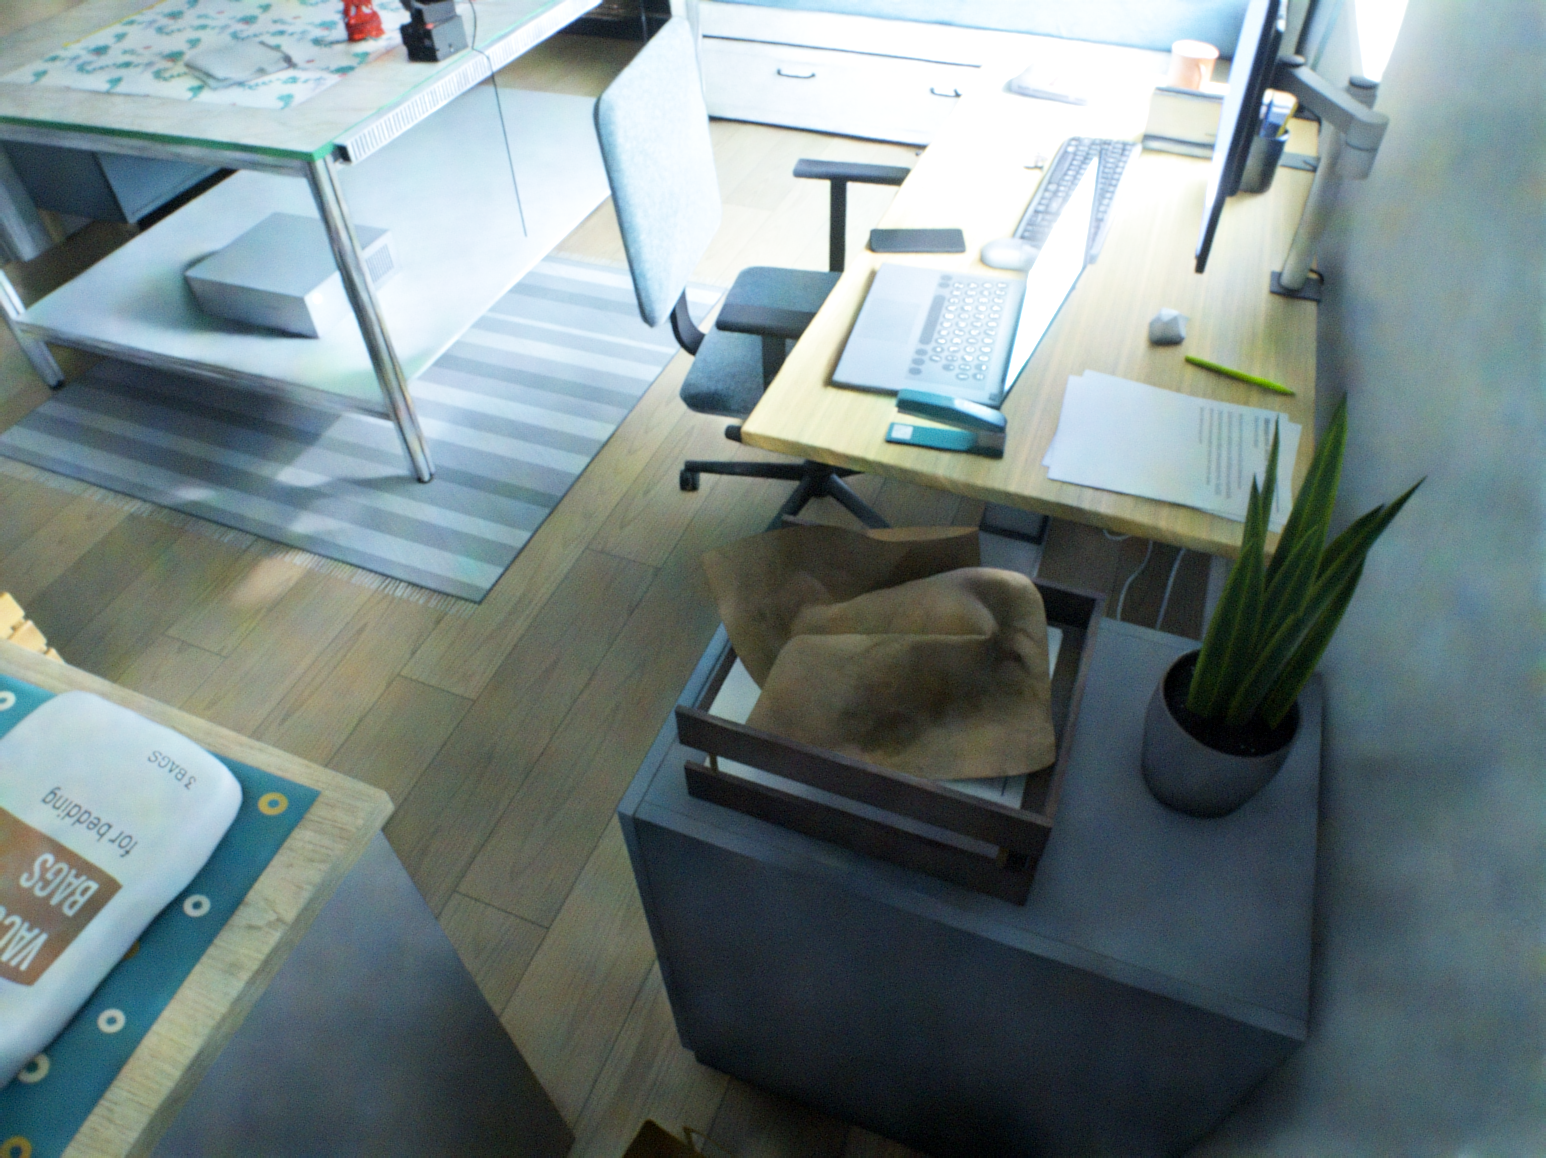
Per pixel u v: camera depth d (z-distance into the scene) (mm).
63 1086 591
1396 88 1458
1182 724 876
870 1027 1100
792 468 2162
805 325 1564
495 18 2215
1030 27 3133
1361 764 893
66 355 2788
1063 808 938
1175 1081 919
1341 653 1049
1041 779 851
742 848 919
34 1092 589
